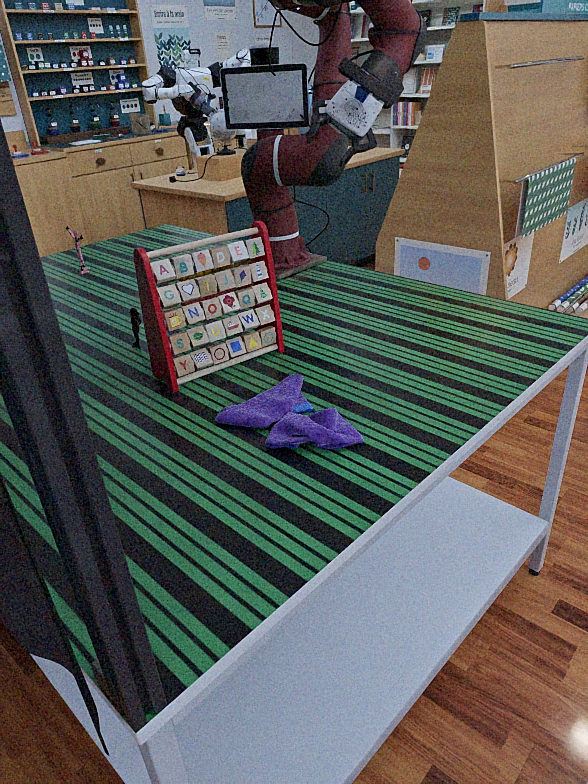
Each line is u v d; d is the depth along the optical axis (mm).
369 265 4477
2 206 343
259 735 1183
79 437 430
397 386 1165
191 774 1125
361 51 6027
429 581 1501
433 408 1086
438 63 5550
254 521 847
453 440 994
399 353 1292
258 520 848
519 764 1319
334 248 4034
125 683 552
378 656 1322
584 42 2558
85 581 477
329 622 1409
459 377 1183
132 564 787
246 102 1650
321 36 1551
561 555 1847
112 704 615
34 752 1403
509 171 2381
